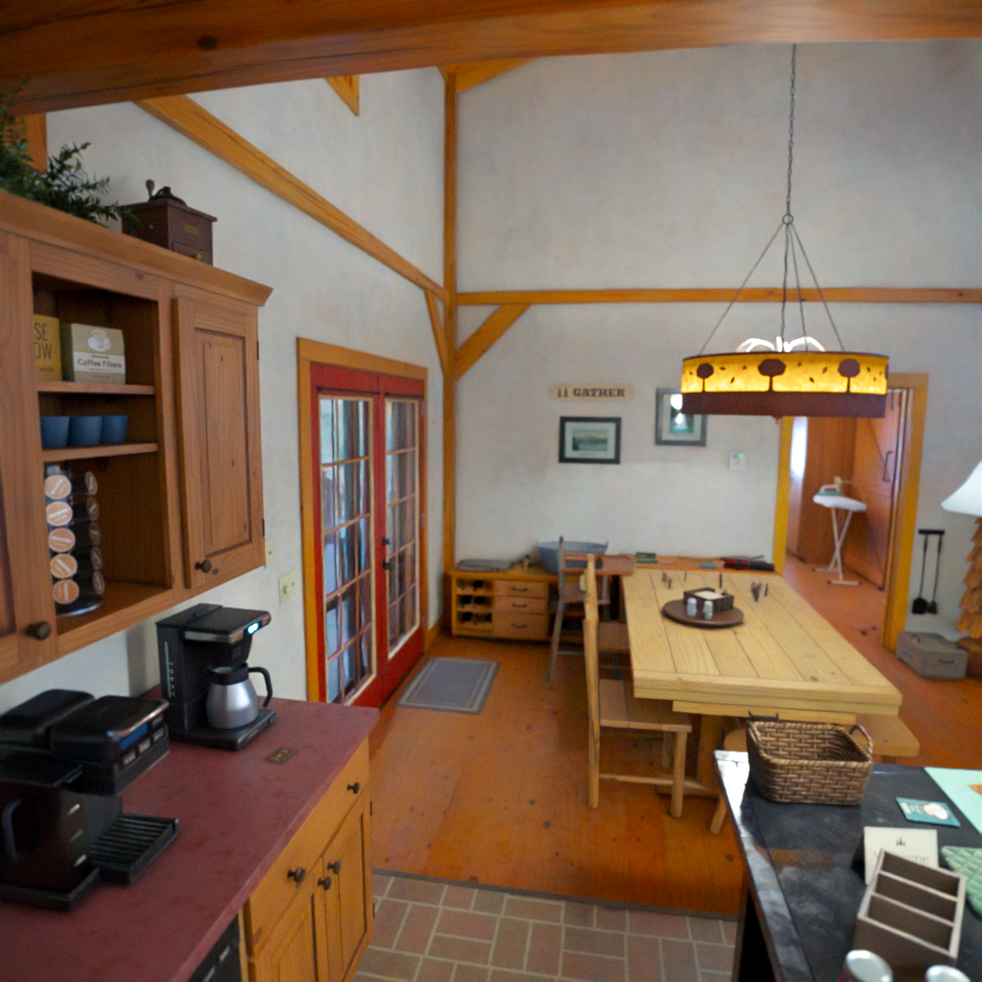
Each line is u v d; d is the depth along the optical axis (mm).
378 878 2459
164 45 1082
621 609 4781
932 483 4674
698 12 958
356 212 3265
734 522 4973
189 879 1219
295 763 1650
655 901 2347
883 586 6566
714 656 2817
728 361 2681
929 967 922
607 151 4796
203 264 1495
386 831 2747
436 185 4750
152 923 1104
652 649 2900
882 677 2580
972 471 4611
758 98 4558
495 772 3223
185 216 1568
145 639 1828
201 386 1539
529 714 3854
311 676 2891
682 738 2806
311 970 1560
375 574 3746
